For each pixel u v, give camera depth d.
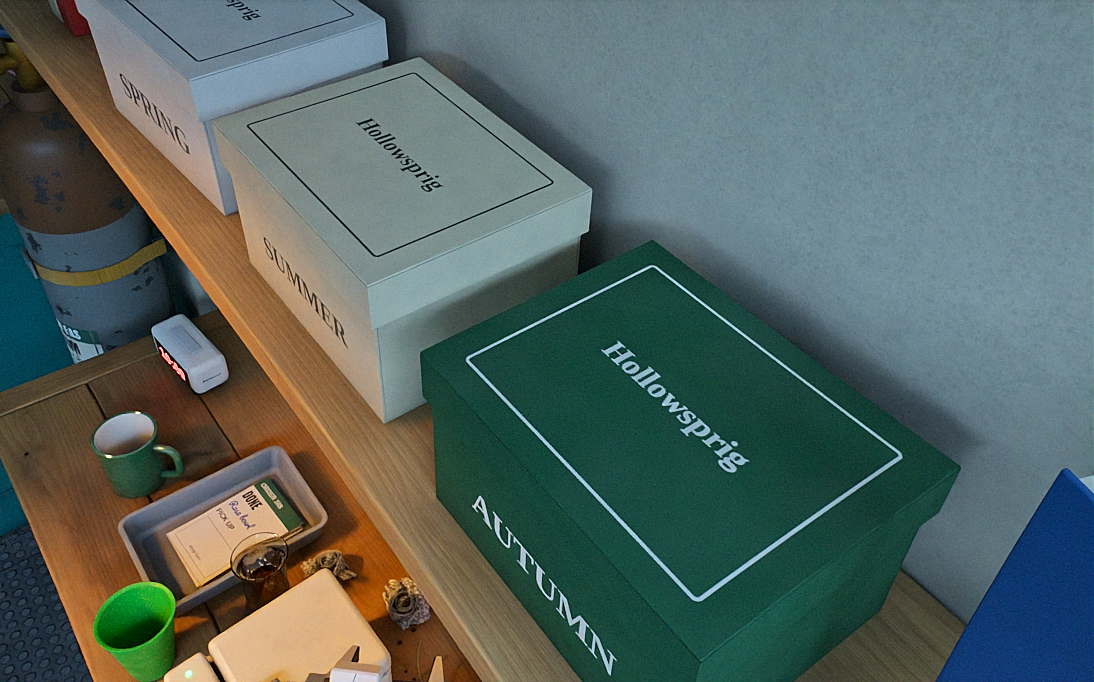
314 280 0.615
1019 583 0.334
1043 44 0.380
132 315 1.900
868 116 0.452
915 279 0.466
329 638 1.099
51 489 1.415
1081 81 0.374
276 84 0.730
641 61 0.567
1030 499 0.465
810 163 0.490
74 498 1.404
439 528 0.556
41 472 1.437
